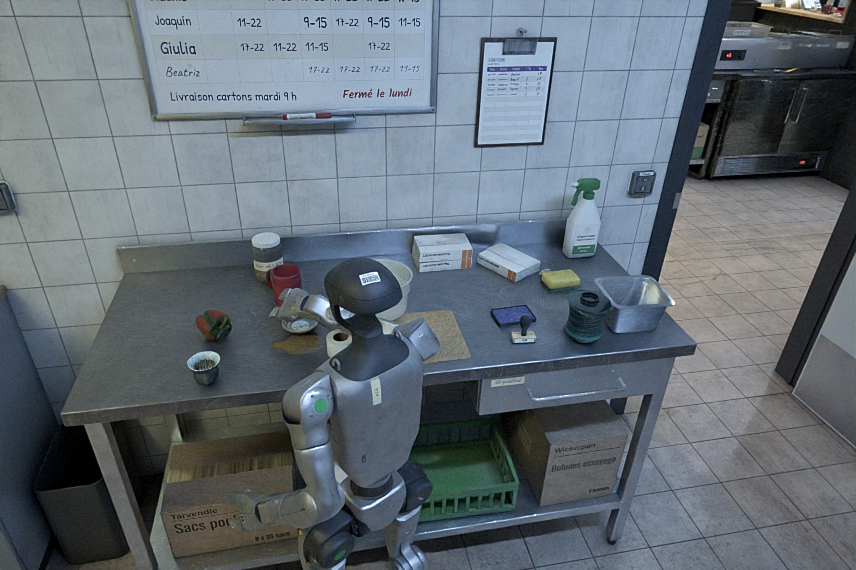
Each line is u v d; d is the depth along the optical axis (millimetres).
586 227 1921
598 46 1781
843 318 2477
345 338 1517
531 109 1832
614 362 1560
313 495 1064
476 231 1990
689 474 2362
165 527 1668
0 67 1506
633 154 1992
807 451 2483
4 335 1780
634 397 2745
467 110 1802
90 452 2120
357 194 1871
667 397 2751
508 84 1777
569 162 1961
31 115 1576
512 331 1614
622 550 2064
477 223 1986
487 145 1866
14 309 1843
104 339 1539
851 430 2496
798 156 5190
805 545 2099
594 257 1991
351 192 1864
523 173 1948
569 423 1862
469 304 1724
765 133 4971
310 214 1874
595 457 1858
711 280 3692
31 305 1847
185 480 1735
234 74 1617
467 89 1769
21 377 1859
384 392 1116
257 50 1598
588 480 1910
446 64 1720
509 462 1916
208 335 1502
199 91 1621
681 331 1633
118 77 1570
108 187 1710
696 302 3467
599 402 1948
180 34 1542
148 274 1826
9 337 1807
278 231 1883
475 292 1782
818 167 5273
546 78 1791
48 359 1954
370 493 1287
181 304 1688
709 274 3756
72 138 1625
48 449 1998
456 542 2075
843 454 2474
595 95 1858
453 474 2018
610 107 1889
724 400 2744
